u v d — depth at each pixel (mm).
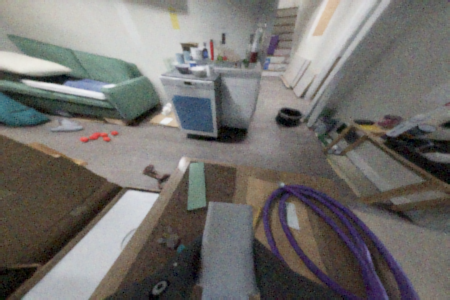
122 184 1231
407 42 1355
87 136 1760
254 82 1334
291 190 404
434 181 849
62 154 1377
